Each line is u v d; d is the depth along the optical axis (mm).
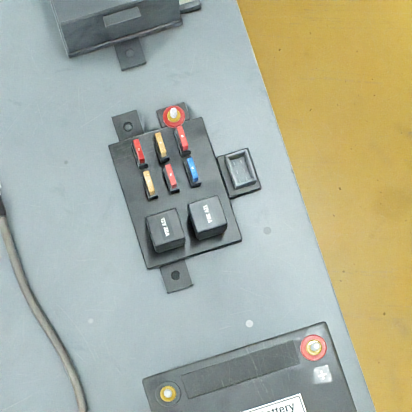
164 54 778
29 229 757
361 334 1482
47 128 769
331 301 750
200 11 783
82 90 774
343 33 1550
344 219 1507
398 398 1468
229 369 638
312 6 1556
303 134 1526
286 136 1526
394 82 1539
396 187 1515
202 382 637
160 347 745
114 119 766
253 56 779
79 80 775
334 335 747
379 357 1477
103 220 759
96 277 752
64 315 748
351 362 744
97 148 767
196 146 759
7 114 770
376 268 1496
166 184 755
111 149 759
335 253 1499
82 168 765
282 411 636
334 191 1513
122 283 752
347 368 743
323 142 1524
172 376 639
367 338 1481
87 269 753
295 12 1554
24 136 768
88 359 743
